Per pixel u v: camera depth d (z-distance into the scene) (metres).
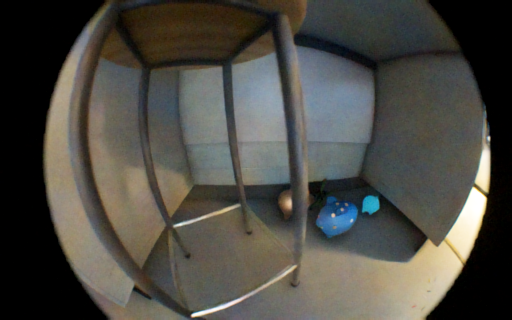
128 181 0.215
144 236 0.229
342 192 0.758
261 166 0.664
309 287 0.256
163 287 0.179
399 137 0.404
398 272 0.166
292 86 0.107
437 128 0.170
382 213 0.501
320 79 0.499
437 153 0.182
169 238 0.229
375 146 0.590
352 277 0.247
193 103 0.495
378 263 0.254
